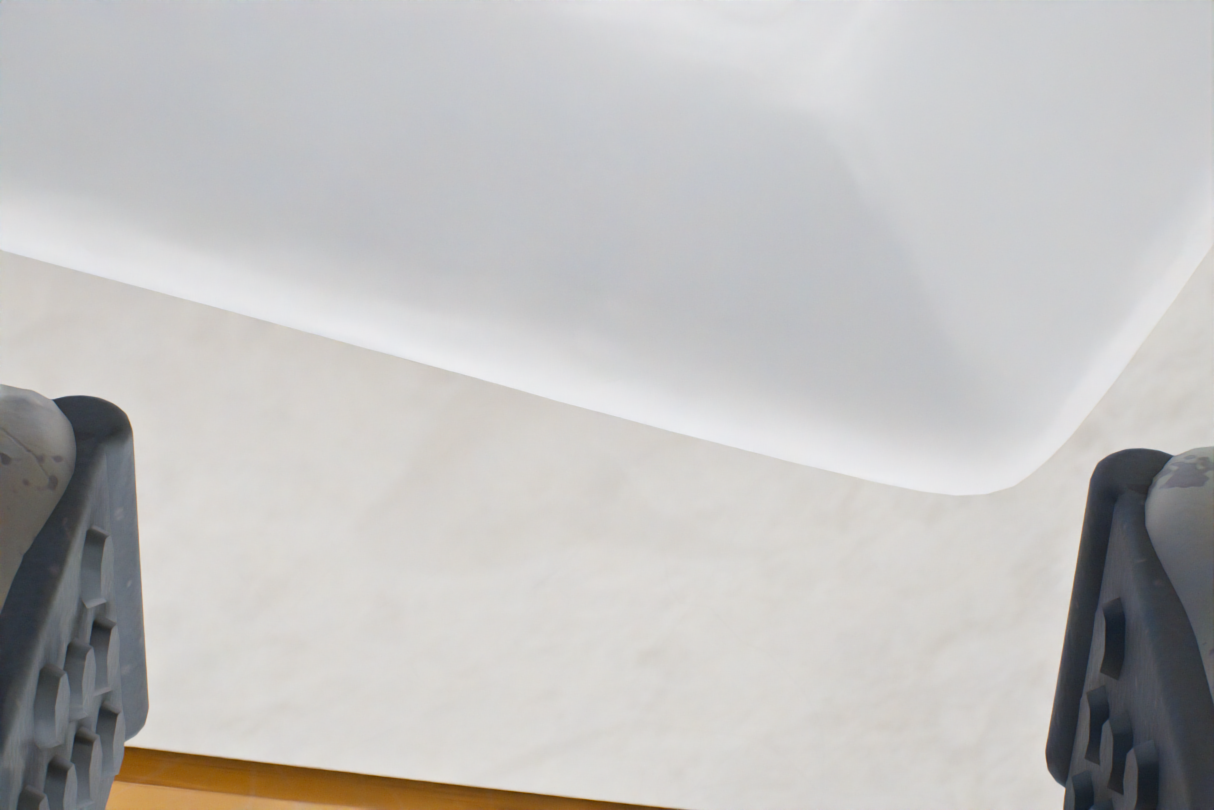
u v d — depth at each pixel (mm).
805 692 318
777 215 224
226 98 192
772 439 216
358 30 204
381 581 281
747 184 224
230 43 195
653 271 211
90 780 108
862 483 300
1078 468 313
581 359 204
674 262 214
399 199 198
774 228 223
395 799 303
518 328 201
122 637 116
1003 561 318
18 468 107
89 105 184
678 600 300
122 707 118
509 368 201
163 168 185
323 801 297
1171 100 220
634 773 315
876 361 223
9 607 102
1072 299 225
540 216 207
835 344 221
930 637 321
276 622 279
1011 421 228
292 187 192
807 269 223
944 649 323
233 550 271
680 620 302
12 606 102
